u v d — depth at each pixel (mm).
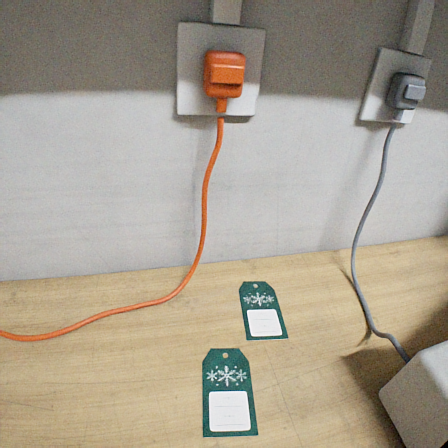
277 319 339
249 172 341
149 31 234
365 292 385
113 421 233
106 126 274
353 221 435
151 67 252
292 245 435
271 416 247
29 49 219
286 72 281
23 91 237
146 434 227
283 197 376
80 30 221
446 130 370
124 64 246
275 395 264
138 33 233
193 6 230
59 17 211
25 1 197
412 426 208
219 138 282
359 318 347
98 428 226
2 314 309
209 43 243
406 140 365
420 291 390
